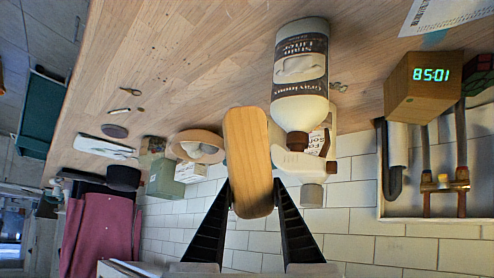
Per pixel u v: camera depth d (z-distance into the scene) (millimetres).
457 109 466
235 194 197
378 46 361
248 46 399
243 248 936
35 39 1441
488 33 333
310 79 316
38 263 3192
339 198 689
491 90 467
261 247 875
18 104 2242
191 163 961
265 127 189
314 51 319
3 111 2421
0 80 1590
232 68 465
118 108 649
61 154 1090
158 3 326
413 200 541
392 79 408
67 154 1087
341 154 696
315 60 317
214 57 435
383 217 586
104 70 481
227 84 523
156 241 1455
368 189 631
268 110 622
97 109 655
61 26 1323
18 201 3396
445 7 300
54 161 1217
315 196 546
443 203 494
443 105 366
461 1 295
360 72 427
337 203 692
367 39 352
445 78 353
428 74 356
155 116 696
